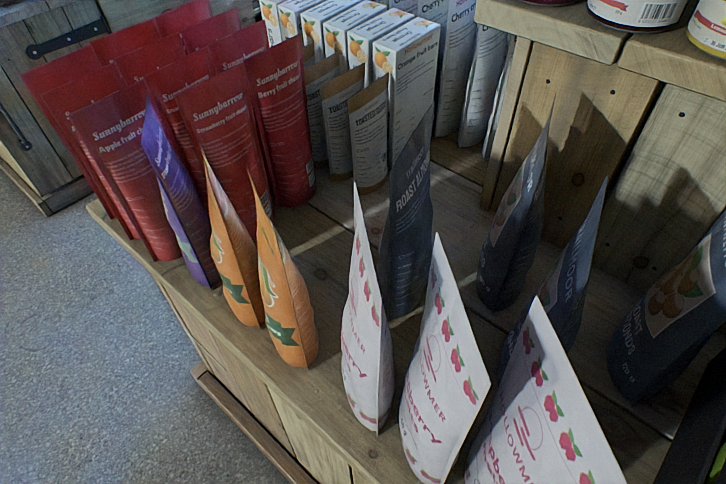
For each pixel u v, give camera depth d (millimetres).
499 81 664
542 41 446
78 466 1064
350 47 652
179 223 515
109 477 1046
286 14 700
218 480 1035
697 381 503
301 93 602
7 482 1046
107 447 1089
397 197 420
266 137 603
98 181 582
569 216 586
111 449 1086
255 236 647
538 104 526
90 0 1374
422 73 671
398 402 498
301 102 607
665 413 481
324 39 674
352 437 476
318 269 618
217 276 600
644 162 481
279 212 690
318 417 490
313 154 732
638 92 448
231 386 1041
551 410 275
